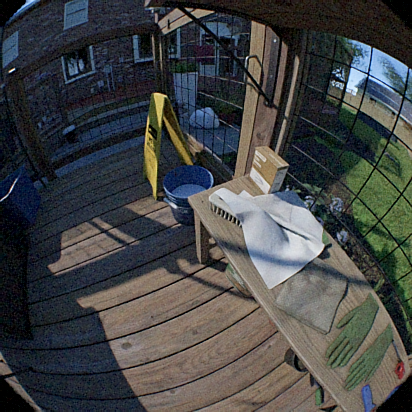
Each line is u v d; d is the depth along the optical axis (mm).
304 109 2772
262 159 435
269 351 458
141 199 1014
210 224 414
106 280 653
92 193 1049
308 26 168
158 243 812
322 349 189
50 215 891
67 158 1164
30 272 575
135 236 832
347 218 1398
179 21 568
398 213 1415
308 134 2774
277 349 459
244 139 626
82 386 242
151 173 974
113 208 958
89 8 1777
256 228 366
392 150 3753
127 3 2431
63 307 509
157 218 917
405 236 1139
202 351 475
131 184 1110
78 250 742
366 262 1023
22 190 722
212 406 288
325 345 194
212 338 515
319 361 171
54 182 1151
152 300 616
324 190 1691
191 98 2788
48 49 2108
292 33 240
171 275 702
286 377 355
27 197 783
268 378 368
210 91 3497
